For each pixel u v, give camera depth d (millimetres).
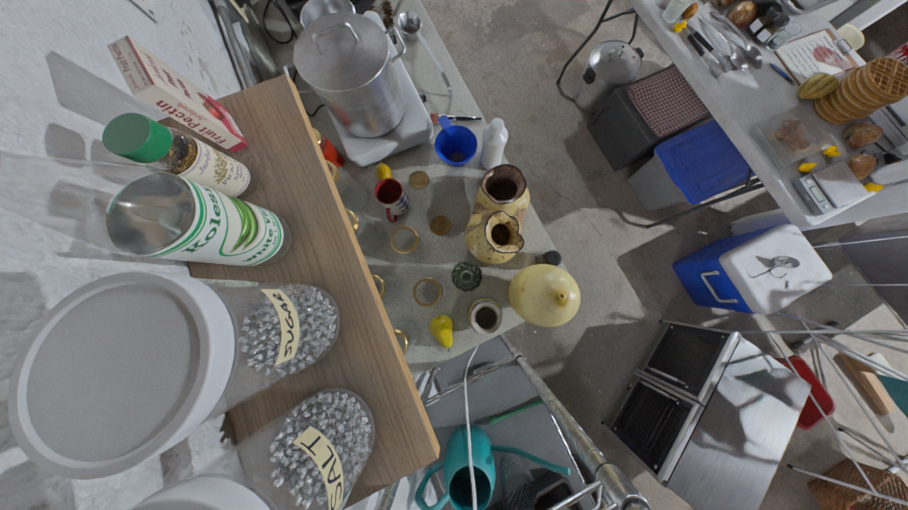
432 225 734
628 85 1467
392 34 862
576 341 1534
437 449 263
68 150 233
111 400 129
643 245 1655
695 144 1357
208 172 251
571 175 1743
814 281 1241
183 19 494
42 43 251
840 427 1462
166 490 127
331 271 290
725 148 1355
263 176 311
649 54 1945
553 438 632
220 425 252
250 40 742
